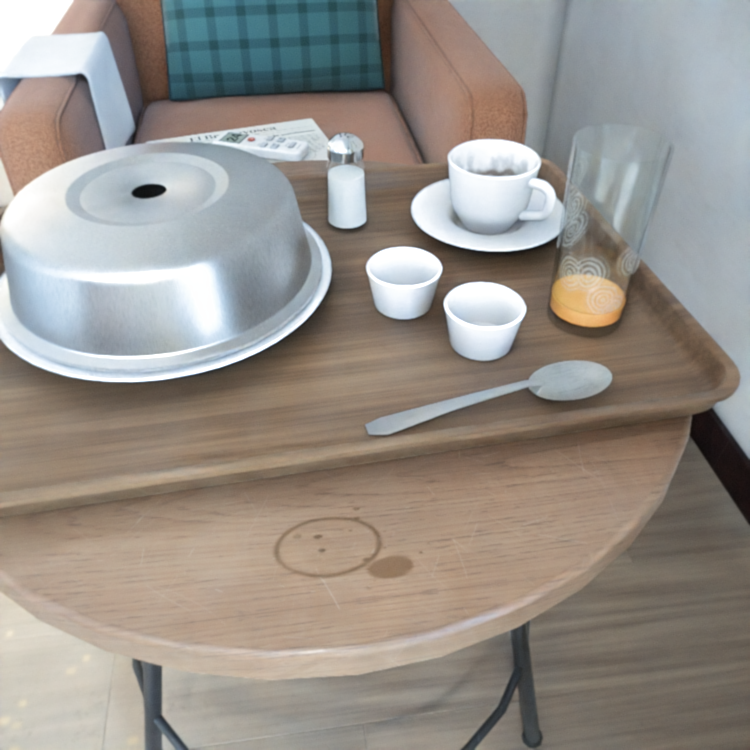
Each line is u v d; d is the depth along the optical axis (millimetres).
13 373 532
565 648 988
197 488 455
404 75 1370
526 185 628
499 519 435
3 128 920
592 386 511
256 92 1379
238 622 384
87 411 501
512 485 455
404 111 1412
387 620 385
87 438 481
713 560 1094
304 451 444
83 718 920
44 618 405
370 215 711
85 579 405
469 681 953
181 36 1312
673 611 1029
